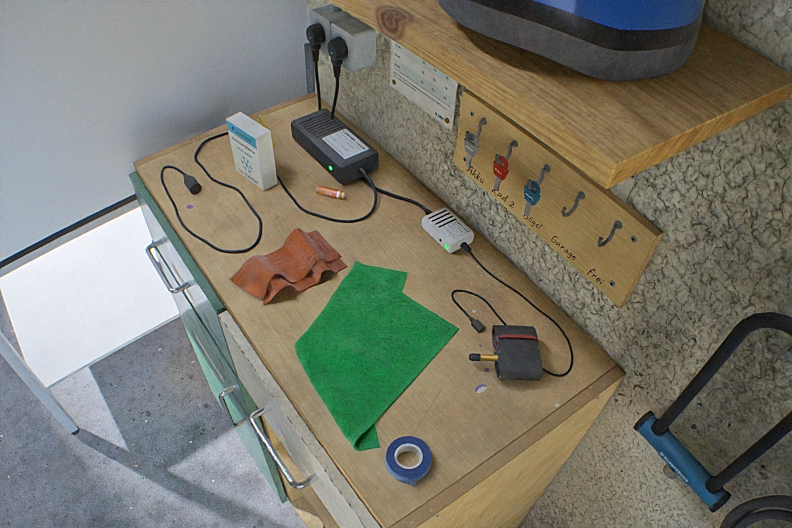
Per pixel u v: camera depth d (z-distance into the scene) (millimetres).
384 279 859
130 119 1093
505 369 742
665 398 744
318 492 843
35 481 1584
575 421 796
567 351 800
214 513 1565
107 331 1618
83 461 1630
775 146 454
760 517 610
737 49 418
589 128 327
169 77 1080
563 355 796
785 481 621
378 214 940
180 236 908
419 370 772
